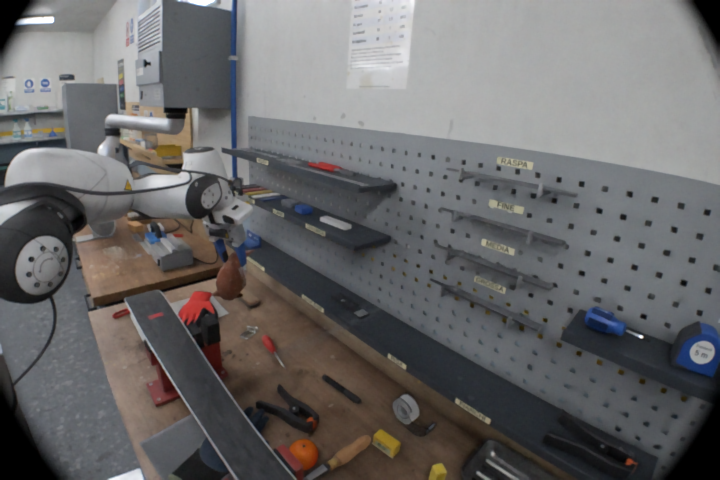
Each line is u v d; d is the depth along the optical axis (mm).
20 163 371
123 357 944
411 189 820
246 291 1337
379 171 883
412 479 683
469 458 696
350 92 933
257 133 1292
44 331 2230
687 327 436
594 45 519
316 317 1203
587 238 567
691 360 416
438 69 734
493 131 672
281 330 1154
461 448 763
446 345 820
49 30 3839
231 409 631
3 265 299
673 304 494
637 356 459
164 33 1180
